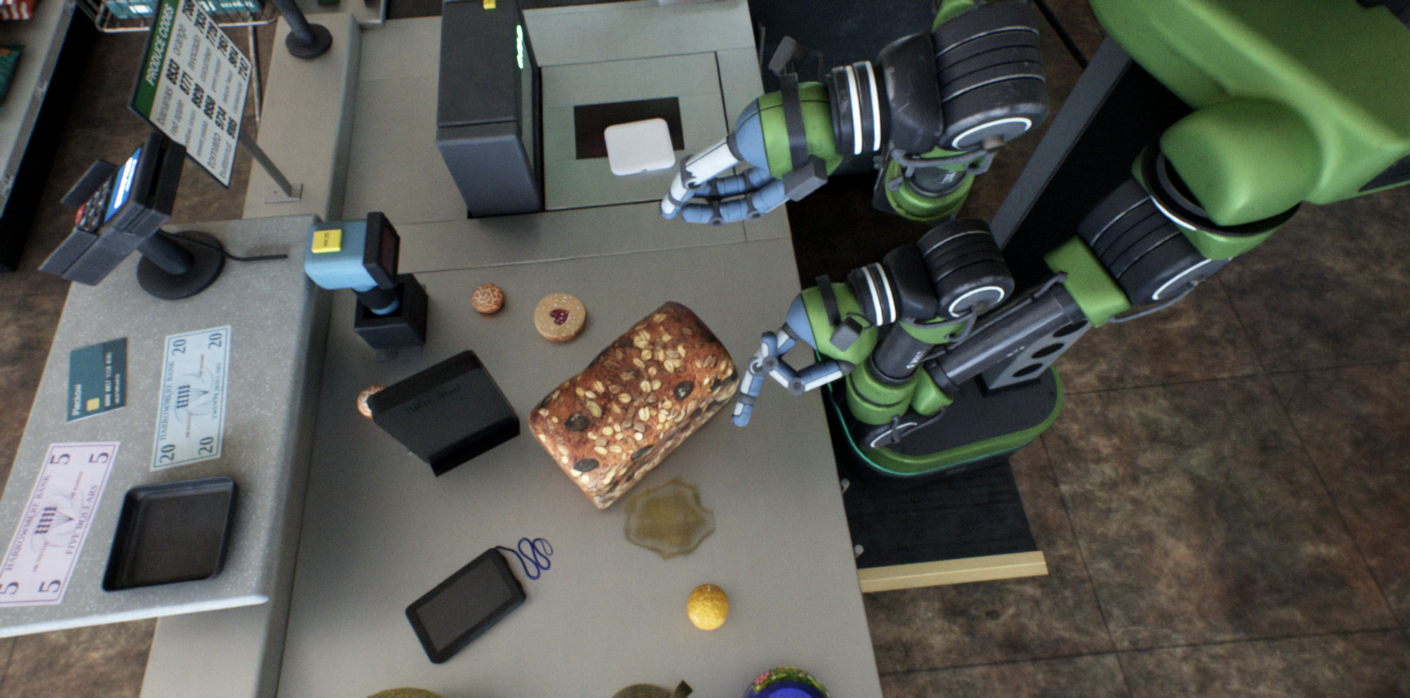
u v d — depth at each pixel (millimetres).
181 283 797
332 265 781
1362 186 670
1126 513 1701
